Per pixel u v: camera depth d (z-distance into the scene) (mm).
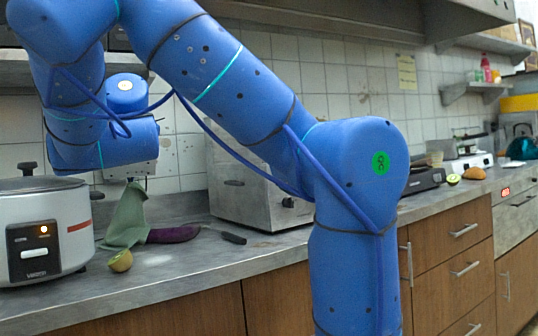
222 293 807
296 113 535
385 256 482
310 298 950
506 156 2225
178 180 1387
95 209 1190
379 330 457
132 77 808
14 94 1079
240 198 1133
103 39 932
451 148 1841
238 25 1617
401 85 2243
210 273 766
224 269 786
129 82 795
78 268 737
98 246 945
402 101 2237
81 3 397
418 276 1228
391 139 490
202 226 1132
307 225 1112
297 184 520
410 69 2315
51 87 445
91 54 484
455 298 1357
